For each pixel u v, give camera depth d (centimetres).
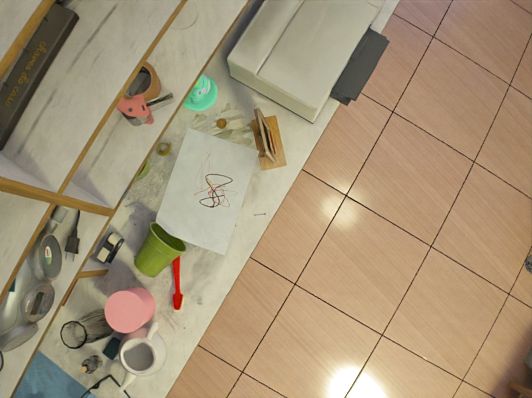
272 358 192.5
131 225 126.6
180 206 127.0
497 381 190.2
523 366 190.8
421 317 194.3
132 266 125.3
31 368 121.5
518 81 207.4
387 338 193.4
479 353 192.0
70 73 77.0
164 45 109.0
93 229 103.7
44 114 76.1
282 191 127.6
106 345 122.6
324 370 191.8
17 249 73.3
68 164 75.0
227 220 126.5
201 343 193.5
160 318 123.5
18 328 91.0
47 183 74.6
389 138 203.9
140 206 127.3
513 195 200.5
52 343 122.6
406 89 206.8
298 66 117.4
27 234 73.6
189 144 129.2
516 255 197.2
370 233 198.9
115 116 106.9
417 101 206.0
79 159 75.9
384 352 192.5
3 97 73.3
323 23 118.9
